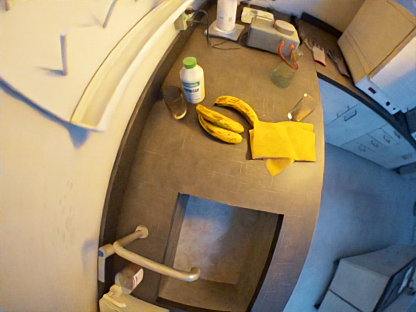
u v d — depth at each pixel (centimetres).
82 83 19.2
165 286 47.2
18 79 6.1
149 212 44.0
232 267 63.4
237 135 47.0
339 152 142.5
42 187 15.6
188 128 50.6
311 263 113.4
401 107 40.9
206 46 60.9
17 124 8.9
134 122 43.6
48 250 14.4
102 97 22.3
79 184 26.5
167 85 55.0
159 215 43.9
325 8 54.9
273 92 54.6
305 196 45.3
